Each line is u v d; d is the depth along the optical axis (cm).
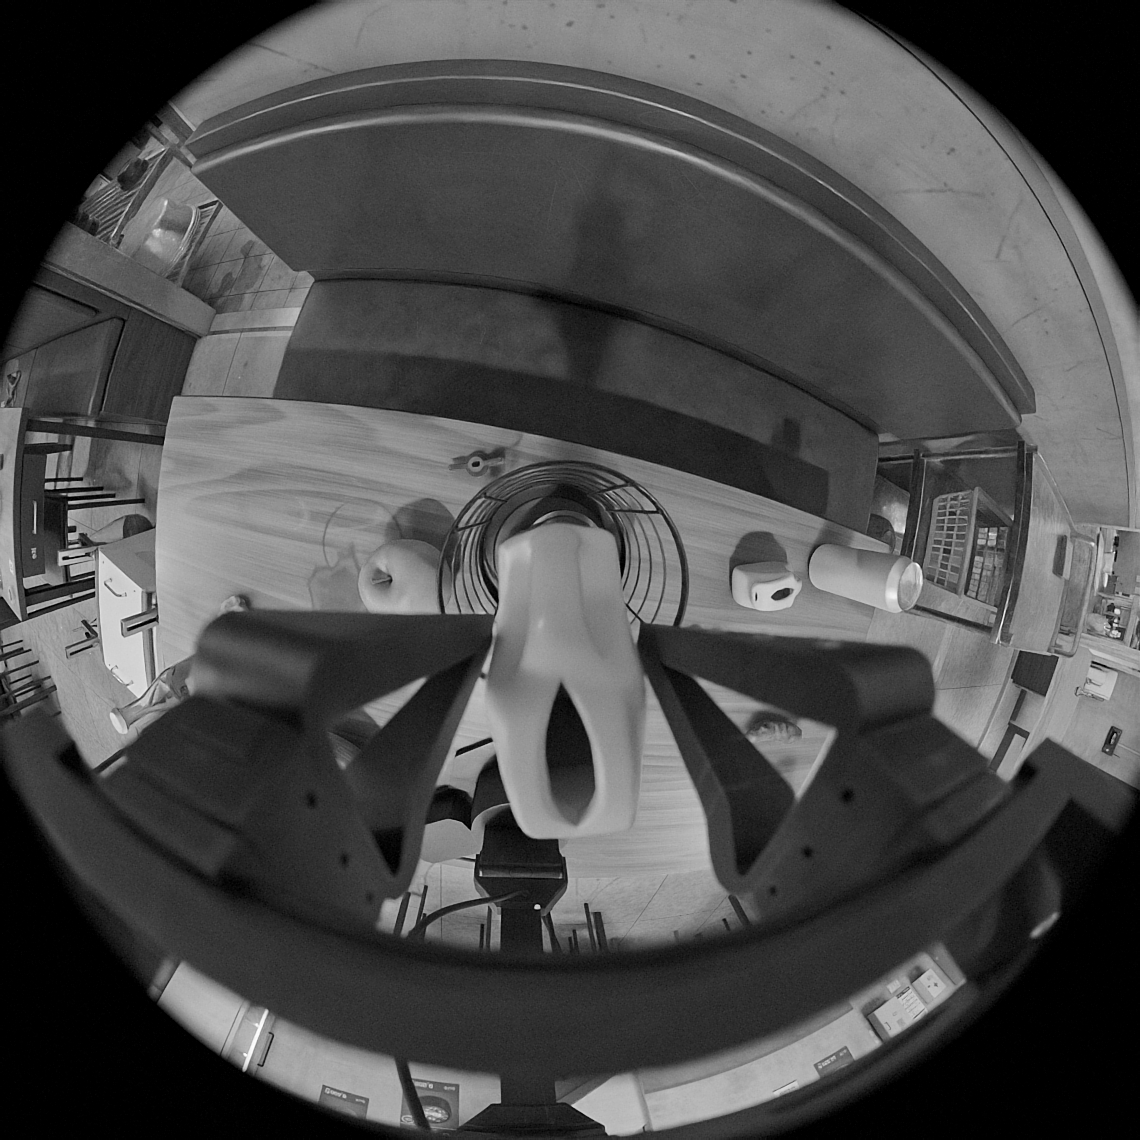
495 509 36.0
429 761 5.7
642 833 47.5
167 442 29.7
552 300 59.8
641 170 23.9
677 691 8.1
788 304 39.7
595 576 11.7
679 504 40.4
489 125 18.9
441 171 25.5
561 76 14.6
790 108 13.6
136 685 52.4
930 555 69.8
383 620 5.2
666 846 48.8
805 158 18.4
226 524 33.5
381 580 29.2
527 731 7.9
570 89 15.7
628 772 7.7
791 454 69.9
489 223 36.0
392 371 57.9
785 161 18.7
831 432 70.5
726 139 18.6
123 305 37.7
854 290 30.5
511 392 61.5
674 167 22.5
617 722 7.9
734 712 45.7
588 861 47.3
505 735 7.9
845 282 30.0
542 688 8.1
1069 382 19.3
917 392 44.0
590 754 12.3
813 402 68.9
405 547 29.9
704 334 61.8
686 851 49.8
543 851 31.6
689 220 30.1
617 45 11.2
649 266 41.4
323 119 13.9
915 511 68.8
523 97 16.8
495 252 43.0
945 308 25.8
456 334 58.4
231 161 13.3
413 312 56.4
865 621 47.1
